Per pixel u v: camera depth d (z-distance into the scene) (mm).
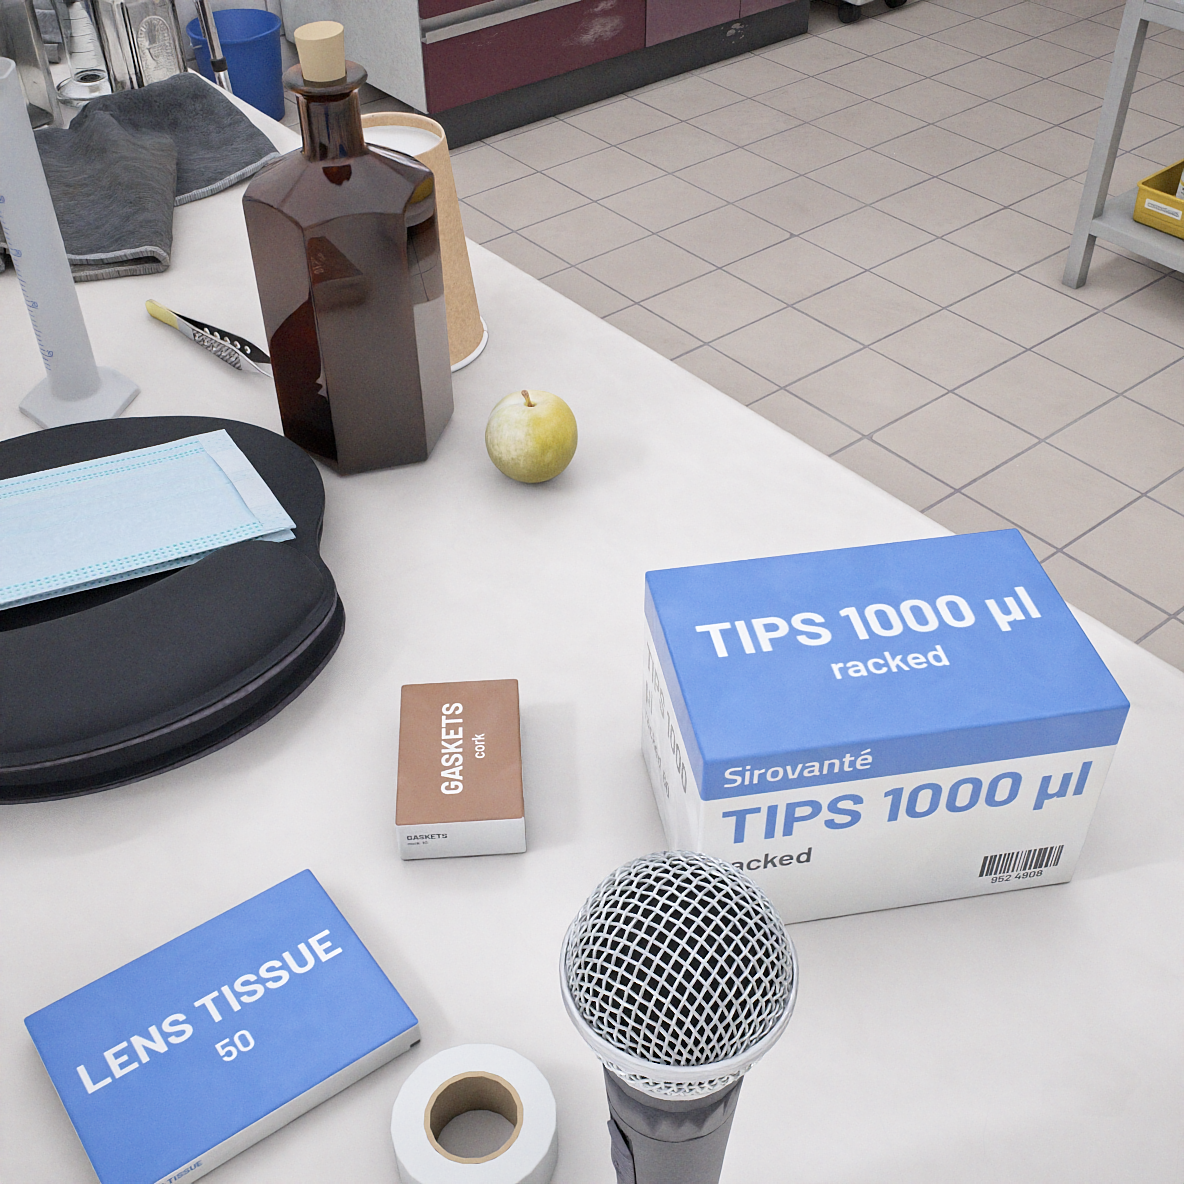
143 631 531
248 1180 414
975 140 3141
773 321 2553
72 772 528
